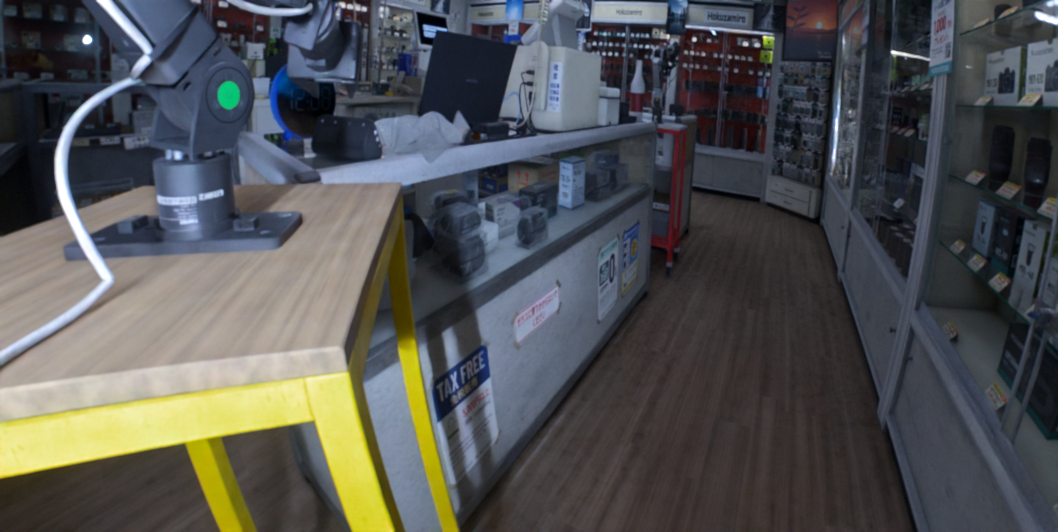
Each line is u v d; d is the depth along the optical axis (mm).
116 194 758
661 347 1752
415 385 433
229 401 95
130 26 89
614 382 1456
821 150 4138
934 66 1237
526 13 5370
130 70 1185
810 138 4120
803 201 4174
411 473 550
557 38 1280
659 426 1264
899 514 900
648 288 2222
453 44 880
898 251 1611
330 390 137
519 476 920
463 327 755
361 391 163
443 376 678
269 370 111
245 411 100
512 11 5391
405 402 562
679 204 2734
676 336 1861
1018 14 808
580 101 1367
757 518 928
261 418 107
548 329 1152
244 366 102
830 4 4009
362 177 480
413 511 536
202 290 119
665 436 1221
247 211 221
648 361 1633
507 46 1114
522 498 852
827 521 910
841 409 1408
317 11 274
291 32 250
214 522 358
